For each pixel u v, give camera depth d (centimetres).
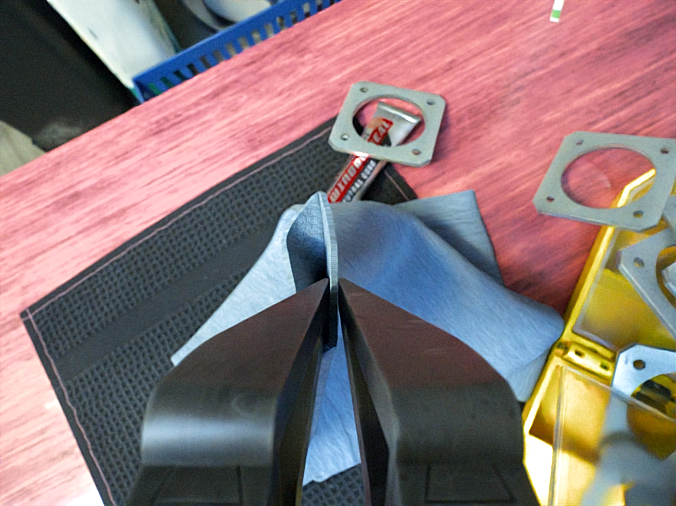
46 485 32.5
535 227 33.5
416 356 8.4
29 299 36.2
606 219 29.5
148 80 111.7
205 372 7.7
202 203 36.3
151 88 118.8
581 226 33.1
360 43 38.8
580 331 30.9
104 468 32.1
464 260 29.4
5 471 33.1
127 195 37.5
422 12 38.9
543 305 29.5
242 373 7.7
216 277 34.7
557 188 32.4
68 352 34.5
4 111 111.8
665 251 31.7
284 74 38.8
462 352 8.5
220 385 7.3
